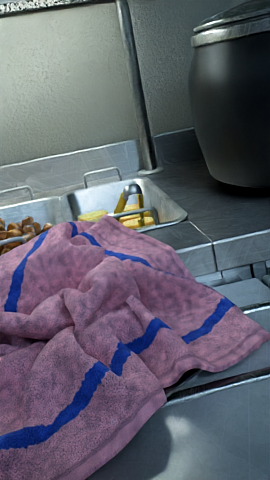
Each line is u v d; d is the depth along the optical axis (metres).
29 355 0.493
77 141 1.123
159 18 1.116
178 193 0.881
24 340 0.529
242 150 0.746
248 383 0.445
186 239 0.654
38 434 0.413
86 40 1.096
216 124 0.769
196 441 0.394
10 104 1.087
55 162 1.092
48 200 1.010
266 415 0.407
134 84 1.049
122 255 0.627
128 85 1.125
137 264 0.587
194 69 0.812
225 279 0.645
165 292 0.568
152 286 0.571
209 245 0.630
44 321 0.510
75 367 0.435
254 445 0.382
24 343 0.526
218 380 0.451
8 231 0.878
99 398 0.417
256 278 0.630
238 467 0.366
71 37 1.089
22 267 0.605
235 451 0.379
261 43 0.701
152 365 0.463
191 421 0.414
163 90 1.141
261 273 0.659
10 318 0.516
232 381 0.447
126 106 1.131
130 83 1.056
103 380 0.416
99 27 1.096
